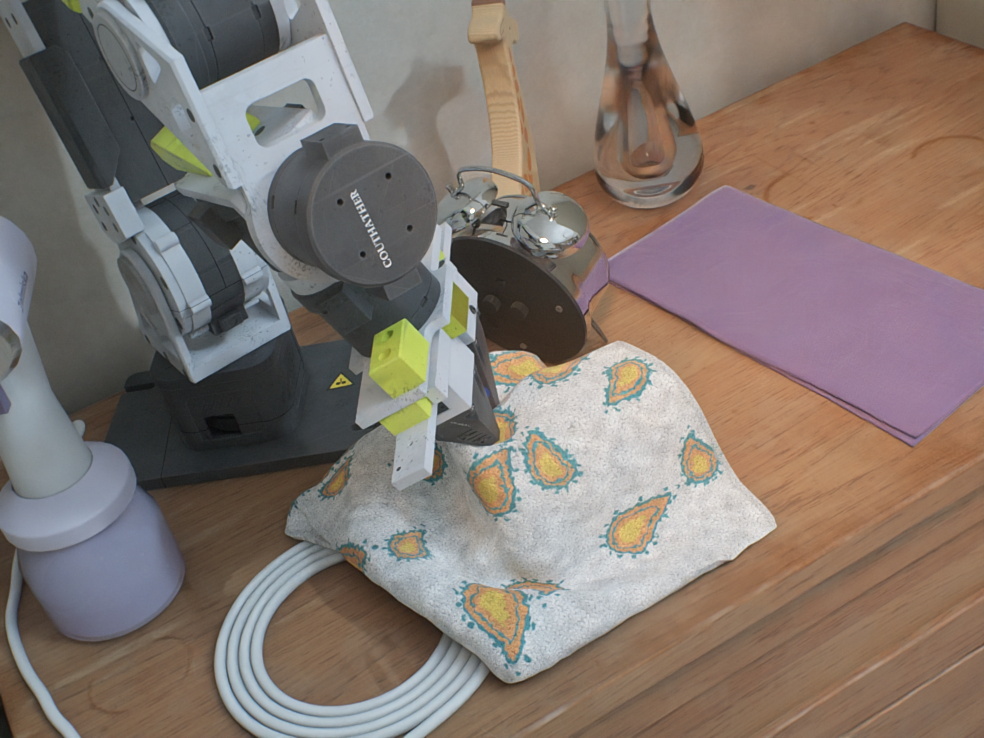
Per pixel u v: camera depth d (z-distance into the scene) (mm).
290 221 547
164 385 850
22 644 789
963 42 1149
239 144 554
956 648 880
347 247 537
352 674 718
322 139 530
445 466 781
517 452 703
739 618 711
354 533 748
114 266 956
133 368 1004
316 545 796
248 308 875
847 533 728
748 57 1160
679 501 738
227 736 701
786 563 719
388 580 718
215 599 786
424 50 997
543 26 1039
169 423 919
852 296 891
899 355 833
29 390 701
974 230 928
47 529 723
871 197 987
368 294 571
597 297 864
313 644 741
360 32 964
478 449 707
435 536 751
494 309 871
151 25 555
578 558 723
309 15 570
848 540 727
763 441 800
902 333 850
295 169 551
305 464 865
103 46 585
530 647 674
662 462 722
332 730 682
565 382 721
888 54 1160
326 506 790
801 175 1031
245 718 700
